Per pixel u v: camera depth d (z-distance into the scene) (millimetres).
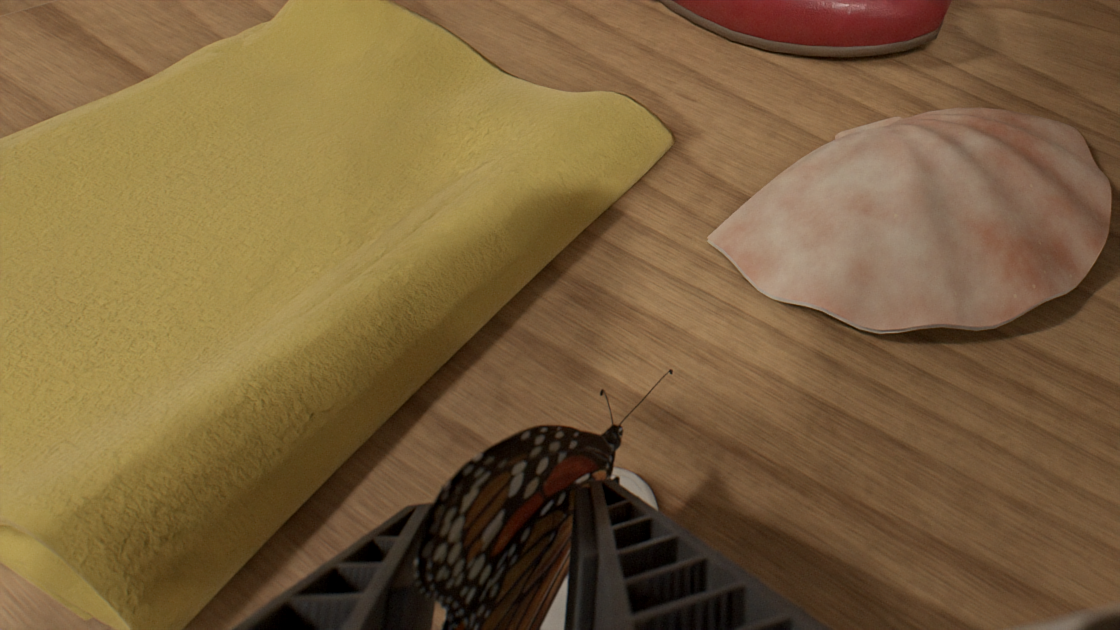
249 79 218
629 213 203
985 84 283
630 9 292
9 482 122
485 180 188
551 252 184
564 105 215
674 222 203
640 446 151
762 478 149
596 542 94
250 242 173
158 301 157
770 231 194
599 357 166
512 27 270
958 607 135
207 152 194
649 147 218
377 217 185
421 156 203
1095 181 230
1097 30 334
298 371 140
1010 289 188
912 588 137
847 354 176
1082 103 282
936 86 277
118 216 173
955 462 158
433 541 83
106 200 177
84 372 142
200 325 154
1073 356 185
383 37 235
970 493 153
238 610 120
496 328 169
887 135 220
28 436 131
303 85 221
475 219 175
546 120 207
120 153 187
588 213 195
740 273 192
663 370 166
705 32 286
